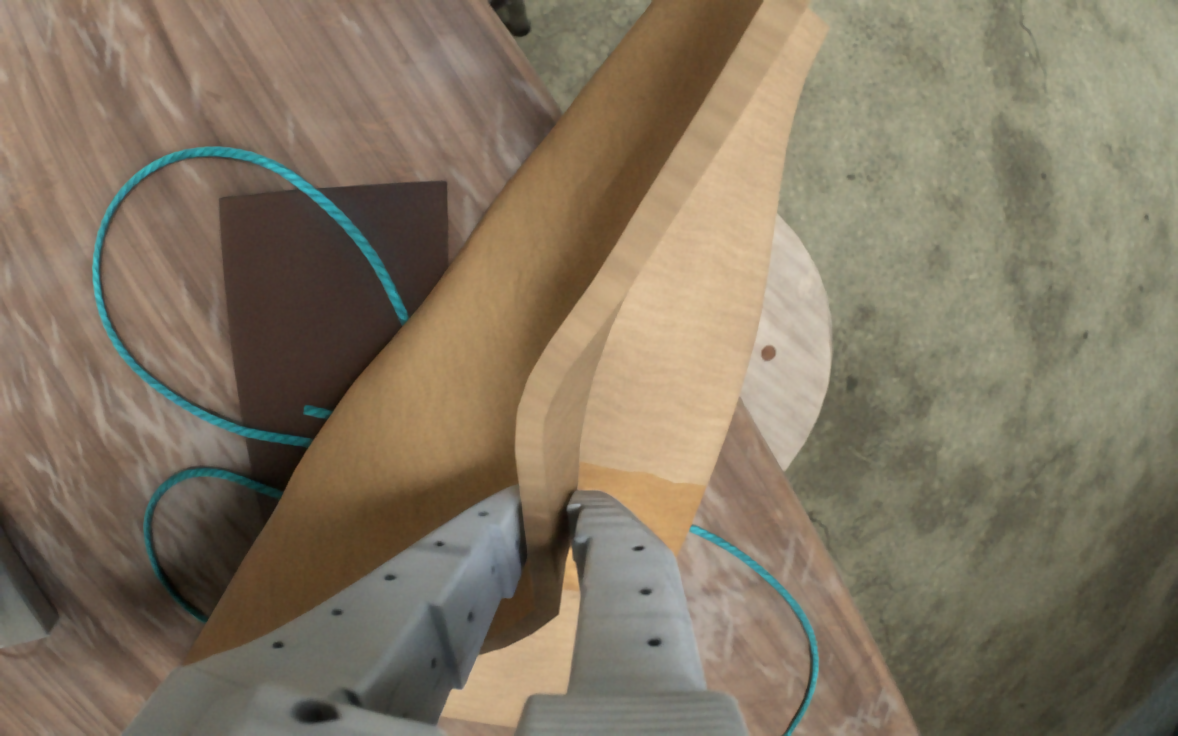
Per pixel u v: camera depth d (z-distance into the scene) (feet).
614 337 0.717
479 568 0.324
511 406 0.459
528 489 0.342
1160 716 6.525
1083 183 3.440
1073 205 3.471
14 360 0.627
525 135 0.666
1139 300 3.802
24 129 0.553
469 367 0.491
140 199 0.612
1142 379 4.032
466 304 0.520
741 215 0.758
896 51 3.039
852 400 3.570
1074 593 4.614
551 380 0.312
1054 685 5.069
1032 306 3.618
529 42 2.801
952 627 4.339
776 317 1.776
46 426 0.659
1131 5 3.124
